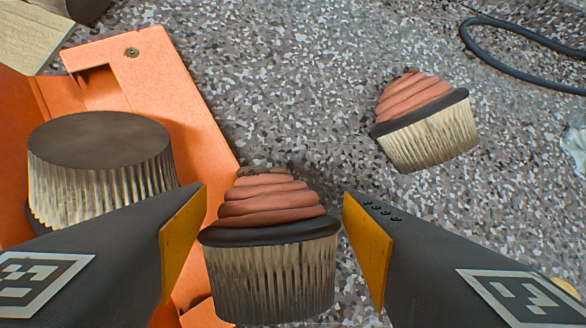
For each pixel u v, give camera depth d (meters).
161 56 0.200
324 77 0.249
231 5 0.255
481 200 0.239
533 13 0.296
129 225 0.082
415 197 0.229
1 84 0.164
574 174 0.266
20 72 0.185
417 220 0.101
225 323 0.157
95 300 0.057
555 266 0.233
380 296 0.091
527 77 0.286
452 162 0.246
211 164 0.183
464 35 0.289
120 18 0.230
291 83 0.241
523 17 0.302
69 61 0.187
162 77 0.195
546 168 0.262
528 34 0.308
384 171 0.231
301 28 0.261
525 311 0.055
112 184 0.119
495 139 0.262
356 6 0.282
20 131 0.158
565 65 0.311
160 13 0.239
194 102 0.194
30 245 0.067
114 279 0.063
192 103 0.194
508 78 0.289
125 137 0.136
